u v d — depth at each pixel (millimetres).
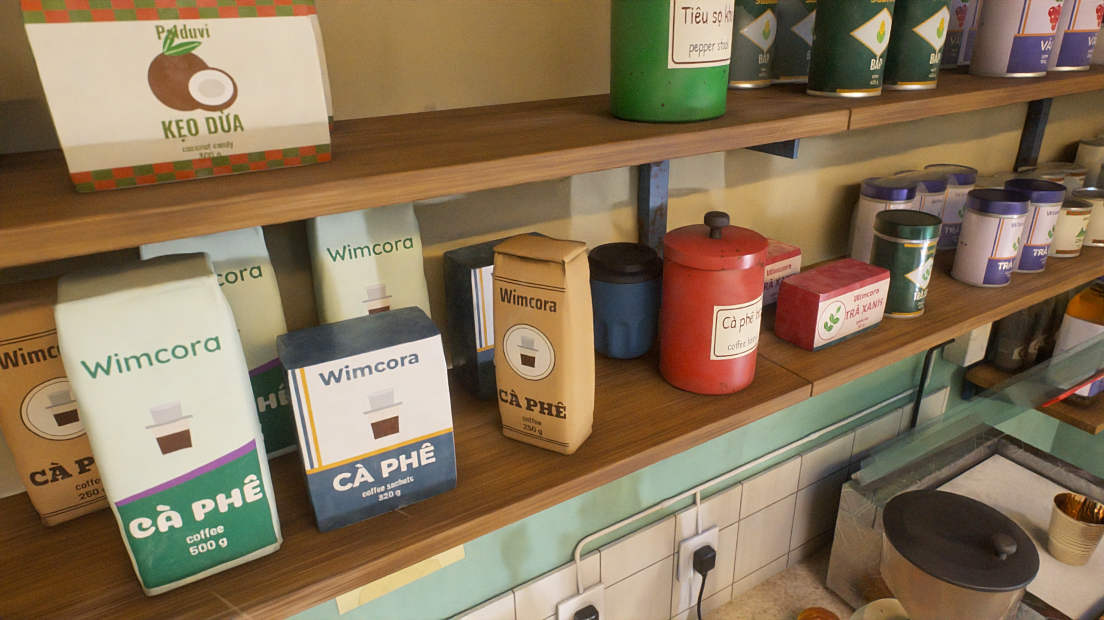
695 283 675
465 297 684
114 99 388
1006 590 727
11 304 494
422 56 683
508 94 744
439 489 581
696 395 720
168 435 452
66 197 389
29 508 579
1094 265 1034
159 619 470
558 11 742
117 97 389
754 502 1231
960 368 1501
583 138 521
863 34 668
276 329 594
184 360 443
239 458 482
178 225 374
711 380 710
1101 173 1161
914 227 833
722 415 685
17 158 500
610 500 1046
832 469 1335
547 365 593
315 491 526
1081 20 854
